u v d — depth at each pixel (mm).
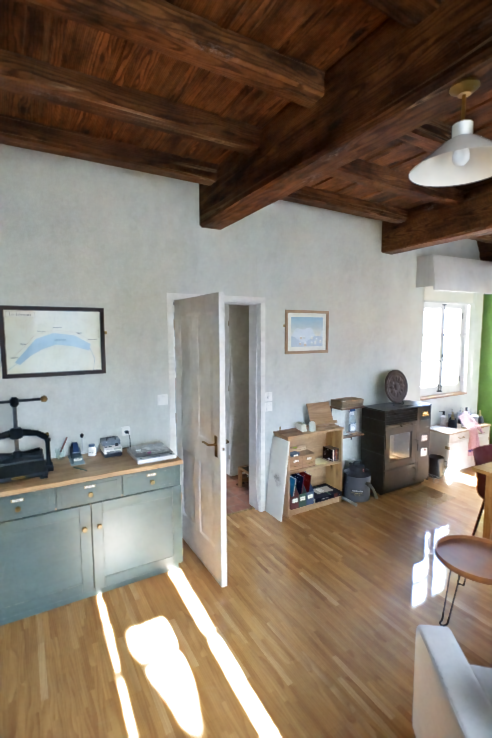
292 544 3269
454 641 1481
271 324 3746
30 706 1864
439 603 2559
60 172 2739
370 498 4159
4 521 2300
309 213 3863
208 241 3346
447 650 1438
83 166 2809
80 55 1789
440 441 4833
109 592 2674
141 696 1913
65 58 1808
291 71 1796
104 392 3016
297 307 3886
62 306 2817
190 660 2122
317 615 2454
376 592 2668
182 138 2563
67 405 2890
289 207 3737
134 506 2681
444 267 4614
